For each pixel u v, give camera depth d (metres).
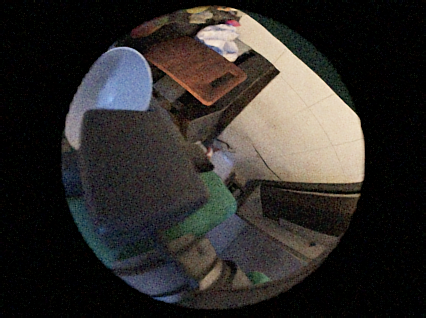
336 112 0.578
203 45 0.433
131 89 0.114
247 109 1.317
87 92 0.090
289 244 1.225
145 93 0.110
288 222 1.776
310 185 1.355
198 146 0.091
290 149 1.283
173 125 0.114
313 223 1.294
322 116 0.712
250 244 2.603
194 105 0.582
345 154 0.702
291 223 1.704
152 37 0.314
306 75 0.584
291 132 1.098
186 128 0.699
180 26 0.348
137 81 0.106
